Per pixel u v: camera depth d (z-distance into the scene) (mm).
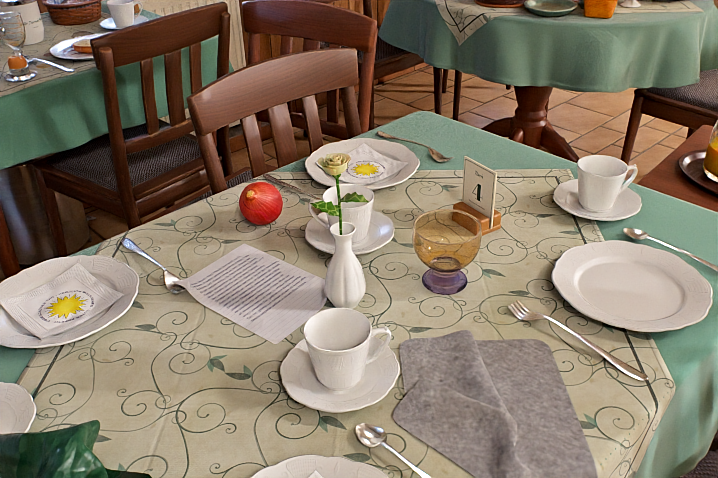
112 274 1044
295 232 1157
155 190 1929
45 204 2121
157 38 1691
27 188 2209
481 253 1092
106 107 1701
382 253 1099
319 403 811
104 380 876
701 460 1097
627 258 1053
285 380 839
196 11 1751
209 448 781
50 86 1790
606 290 996
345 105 1541
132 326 963
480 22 2240
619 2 2295
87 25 2221
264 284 1037
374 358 848
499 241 1120
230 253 1108
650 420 814
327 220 1158
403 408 820
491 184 1098
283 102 1439
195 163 2042
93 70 1861
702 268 1048
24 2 1997
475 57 2305
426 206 1218
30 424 791
